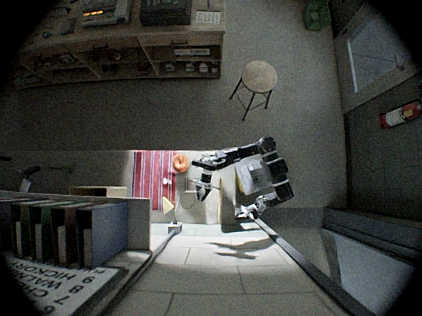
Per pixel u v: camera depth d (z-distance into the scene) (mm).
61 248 618
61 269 582
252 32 2542
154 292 537
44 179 1498
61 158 1511
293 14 2566
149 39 1665
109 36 1589
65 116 2467
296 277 634
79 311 382
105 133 2443
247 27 2549
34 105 2487
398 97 1564
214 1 1593
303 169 2389
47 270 558
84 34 1580
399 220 1460
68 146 2434
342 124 2432
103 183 1493
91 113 2466
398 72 1515
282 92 2469
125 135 2439
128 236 891
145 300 494
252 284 596
